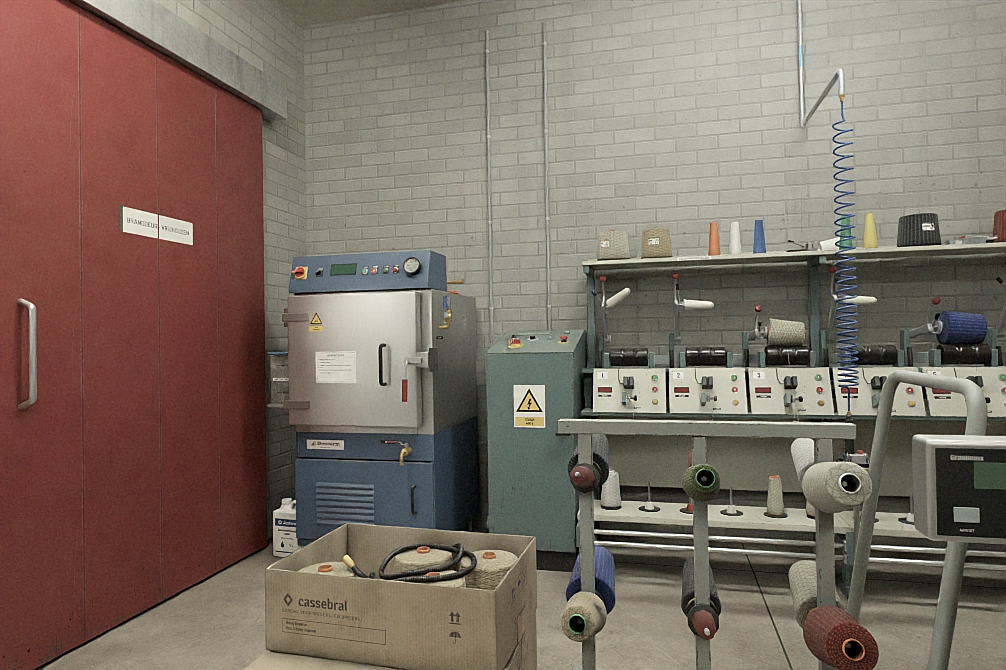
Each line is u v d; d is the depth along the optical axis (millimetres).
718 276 3379
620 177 3507
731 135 3368
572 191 3571
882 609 2507
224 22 3253
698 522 1375
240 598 2718
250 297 3275
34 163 2152
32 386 2072
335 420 2981
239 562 3165
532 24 3632
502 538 1788
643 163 3477
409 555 1724
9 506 2049
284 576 1533
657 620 2442
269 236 3595
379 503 2981
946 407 2696
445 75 3757
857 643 1179
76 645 2272
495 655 1387
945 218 3125
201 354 2918
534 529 2970
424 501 2927
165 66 2736
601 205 3531
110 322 2438
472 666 1401
